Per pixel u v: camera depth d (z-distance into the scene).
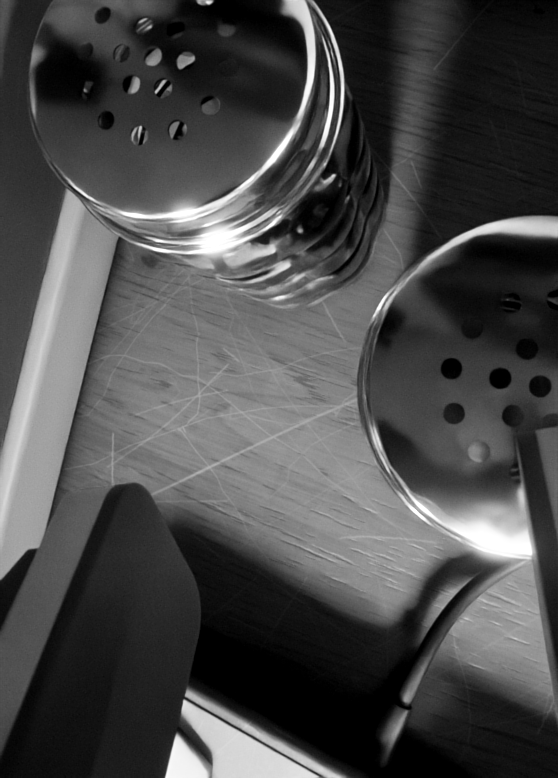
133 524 0.074
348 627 0.192
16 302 0.164
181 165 0.101
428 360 0.093
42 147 0.107
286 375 0.196
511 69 0.185
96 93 0.102
